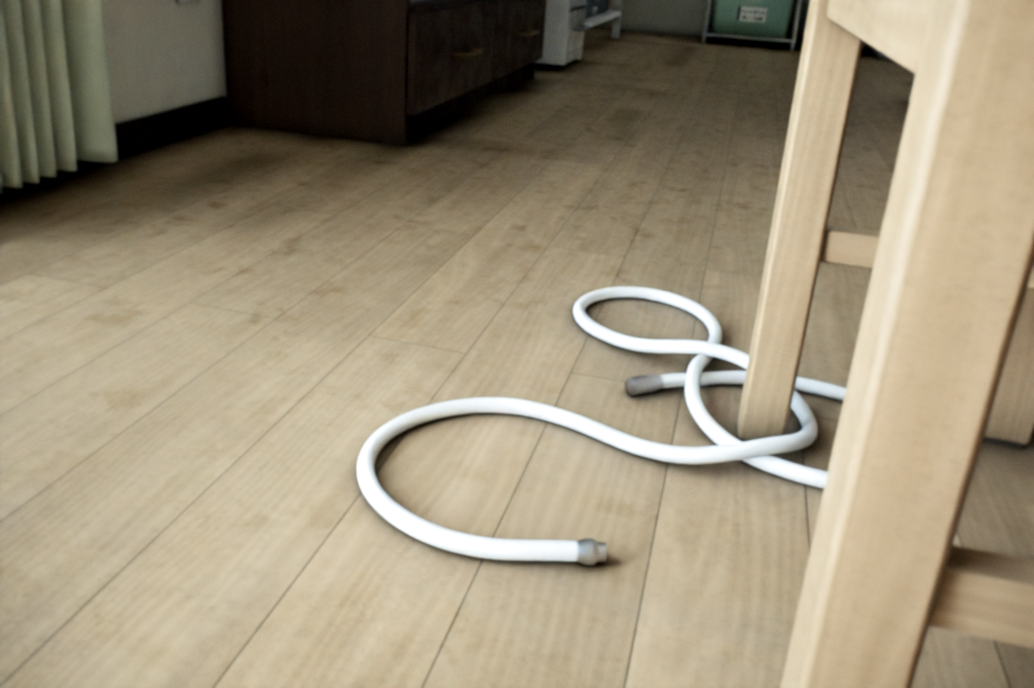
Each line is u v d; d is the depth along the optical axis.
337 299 0.986
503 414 0.766
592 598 0.555
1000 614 0.301
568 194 1.457
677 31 4.461
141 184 1.375
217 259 1.084
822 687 0.319
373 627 0.522
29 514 0.603
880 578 0.299
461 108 2.139
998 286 0.258
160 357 0.831
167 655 0.493
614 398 0.804
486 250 1.170
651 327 0.960
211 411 0.744
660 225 1.321
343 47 1.690
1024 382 0.737
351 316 0.944
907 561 0.294
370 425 0.736
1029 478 0.715
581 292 1.047
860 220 1.406
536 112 2.154
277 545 0.586
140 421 0.723
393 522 0.607
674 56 3.486
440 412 0.746
